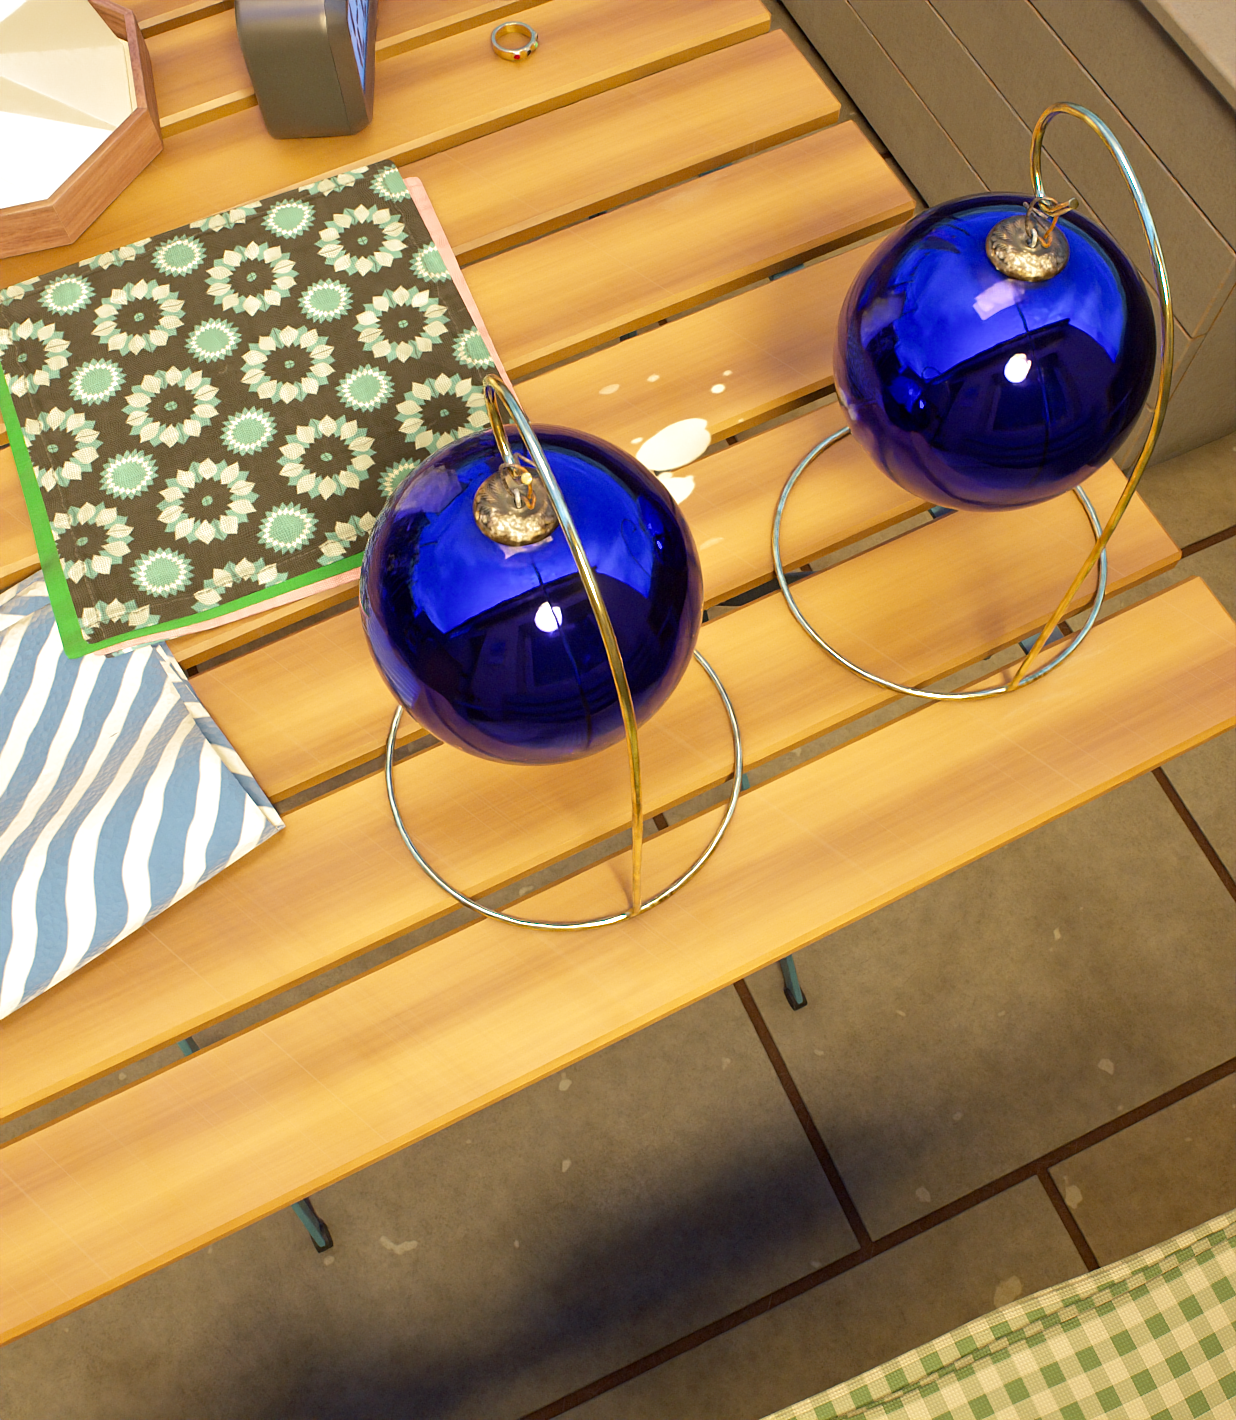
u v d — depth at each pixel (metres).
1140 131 1.156
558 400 0.559
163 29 0.658
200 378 0.560
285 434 0.549
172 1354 1.091
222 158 0.615
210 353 0.565
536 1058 0.453
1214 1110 1.161
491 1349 1.091
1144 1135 1.153
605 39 0.643
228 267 0.584
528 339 0.572
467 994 0.462
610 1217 1.131
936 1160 1.147
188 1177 0.438
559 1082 1.175
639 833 0.386
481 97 0.628
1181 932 1.223
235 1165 0.440
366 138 0.619
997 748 0.496
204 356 0.565
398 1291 1.109
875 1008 1.199
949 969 1.212
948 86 1.404
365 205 0.597
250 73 0.574
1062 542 0.531
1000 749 0.496
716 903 0.474
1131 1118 1.163
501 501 0.357
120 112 0.602
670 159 0.612
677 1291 1.107
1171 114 1.112
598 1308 1.103
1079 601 0.521
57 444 0.548
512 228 0.598
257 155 0.615
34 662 0.508
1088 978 1.207
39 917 0.450
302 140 0.619
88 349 0.567
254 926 0.472
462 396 0.555
